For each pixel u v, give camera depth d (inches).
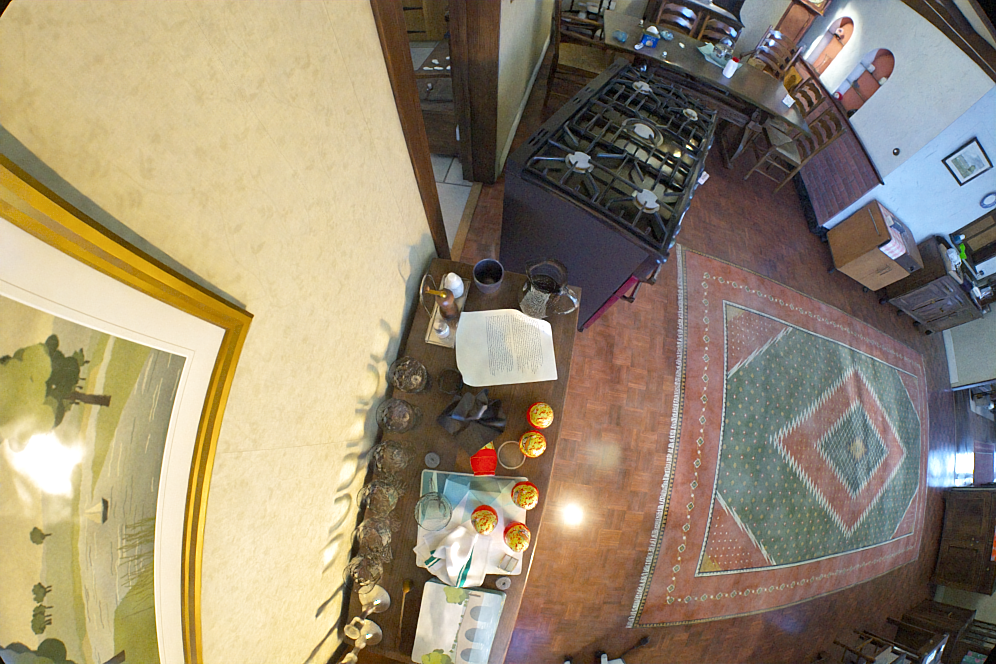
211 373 9.70
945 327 59.24
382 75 16.11
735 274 72.96
